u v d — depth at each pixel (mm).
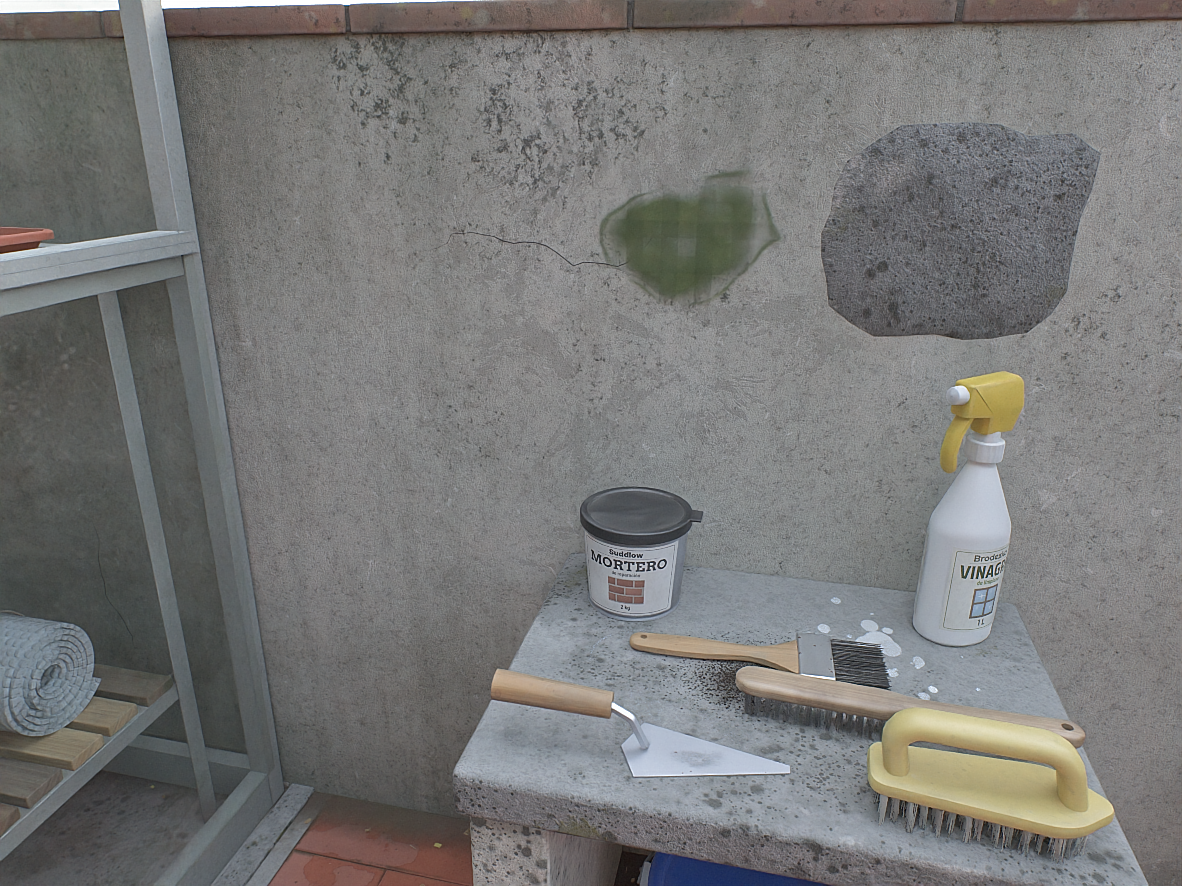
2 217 1004
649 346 880
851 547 907
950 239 775
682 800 615
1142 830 944
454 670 1090
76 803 1201
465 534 1013
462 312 913
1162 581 841
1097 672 891
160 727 1257
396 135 863
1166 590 843
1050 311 779
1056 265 762
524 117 827
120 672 1075
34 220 996
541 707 657
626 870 1098
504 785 632
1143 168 724
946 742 571
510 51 810
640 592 824
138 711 1028
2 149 974
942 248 779
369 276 924
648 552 804
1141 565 840
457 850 1129
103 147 943
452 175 864
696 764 648
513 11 791
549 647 797
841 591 900
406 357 949
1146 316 763
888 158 763
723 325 856
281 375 993
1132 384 785
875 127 761
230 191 928
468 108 836
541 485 967
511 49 809
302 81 866
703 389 885
